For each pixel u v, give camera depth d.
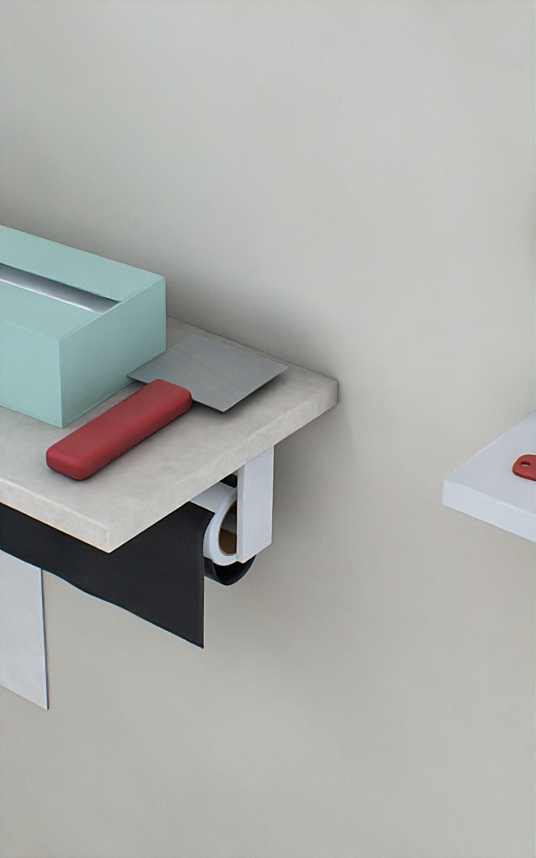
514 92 1.069
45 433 1.172
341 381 1.235
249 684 1.409
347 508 1.276
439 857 1.355
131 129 1.262
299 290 1.226
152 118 1.247
